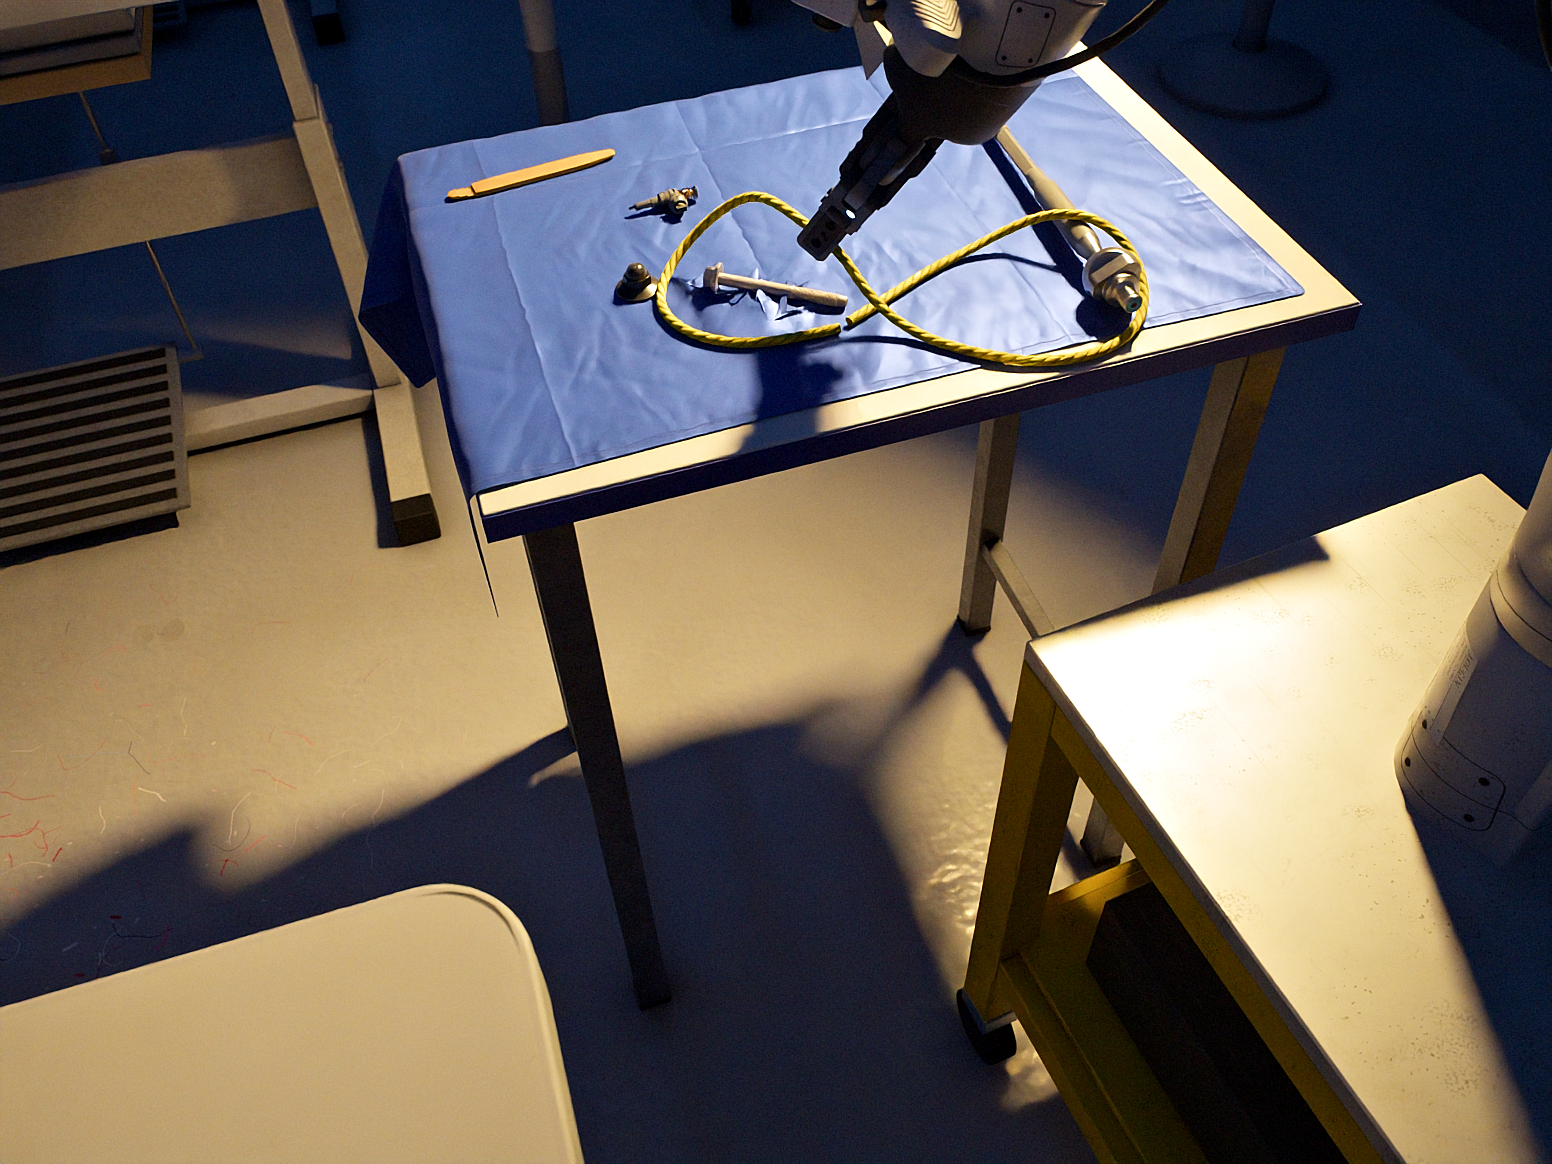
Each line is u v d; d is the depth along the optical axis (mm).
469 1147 416
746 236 867
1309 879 672
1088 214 812
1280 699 750
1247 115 2283
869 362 770
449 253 870
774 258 848
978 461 1346
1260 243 836
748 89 1000
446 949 463
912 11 589
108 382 1789
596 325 808
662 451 727
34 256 1606
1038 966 1013
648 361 781
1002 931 995
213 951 467
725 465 726
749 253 854
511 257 863
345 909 476
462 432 745
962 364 765
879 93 991
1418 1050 610
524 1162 412
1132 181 892
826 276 832
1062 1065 973
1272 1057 857
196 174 1594
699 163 934
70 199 1570
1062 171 904
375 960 462
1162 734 737
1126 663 772
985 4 605
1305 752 724
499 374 780
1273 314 786
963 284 820
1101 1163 951
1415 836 686
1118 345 765
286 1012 450
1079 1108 959
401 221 989
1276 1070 852
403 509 1645
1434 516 842
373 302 1021
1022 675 808
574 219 891
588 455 726
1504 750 627
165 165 1576
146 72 1279
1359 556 821
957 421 757
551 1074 431
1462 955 640
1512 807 647
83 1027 450
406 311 1105
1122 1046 968
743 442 729
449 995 452
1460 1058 606
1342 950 645
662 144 955
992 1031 1137
